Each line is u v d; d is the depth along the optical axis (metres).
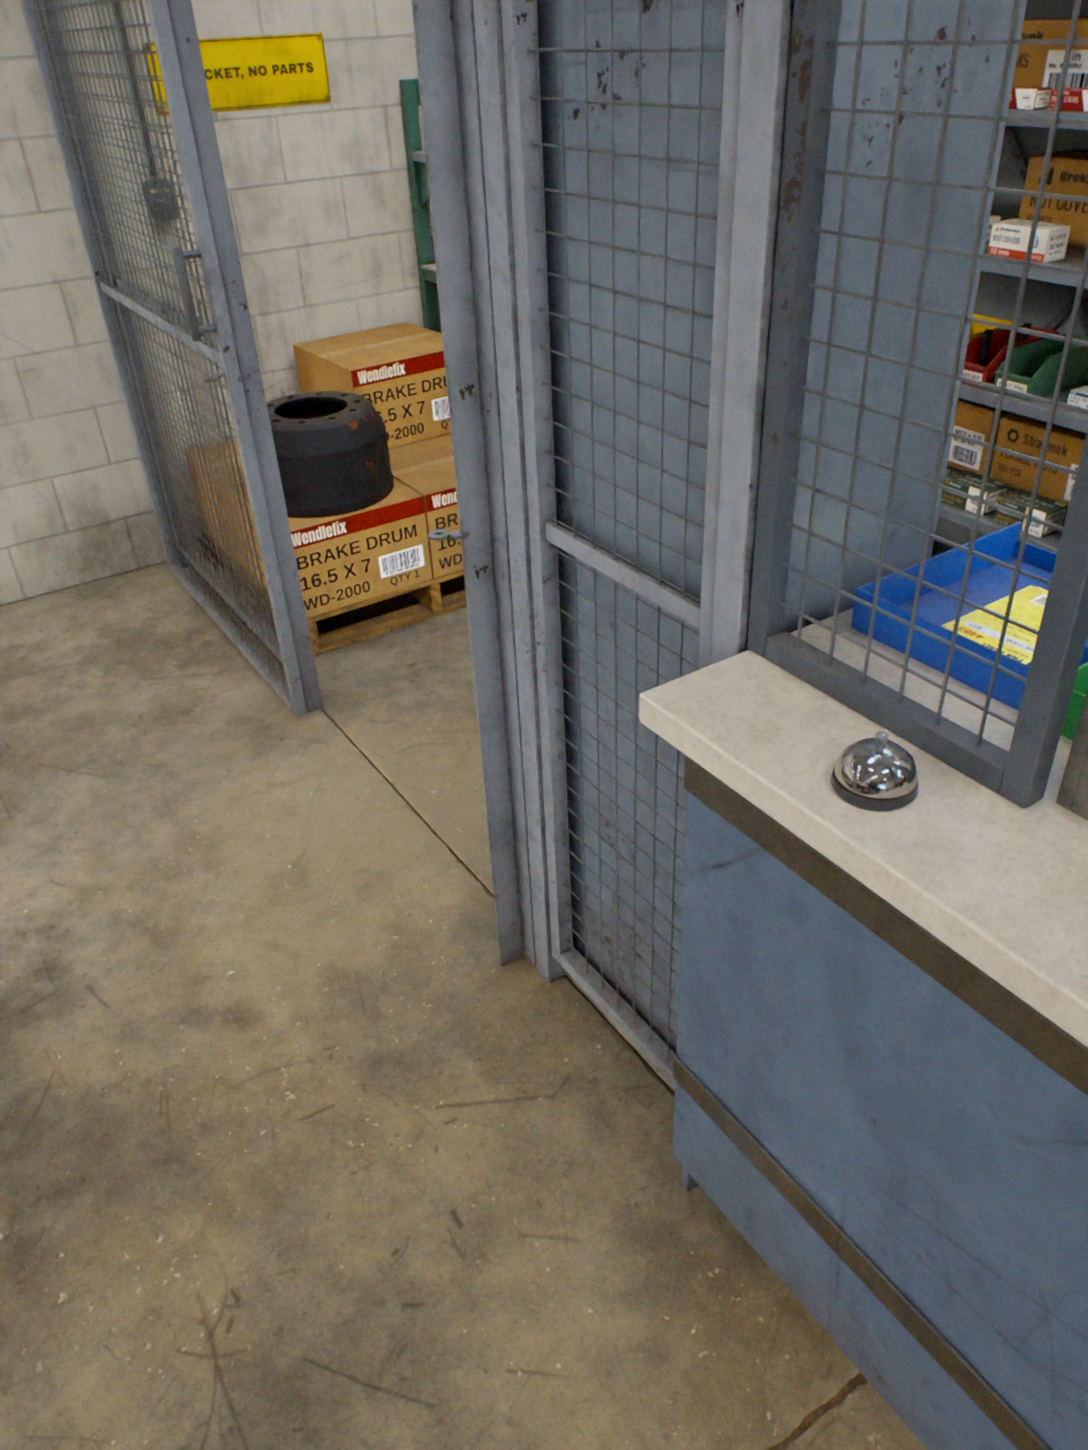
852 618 1.321
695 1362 1.581
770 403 1.122
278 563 2.851
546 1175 1.845
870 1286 1.355
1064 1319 1.072
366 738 2.992
